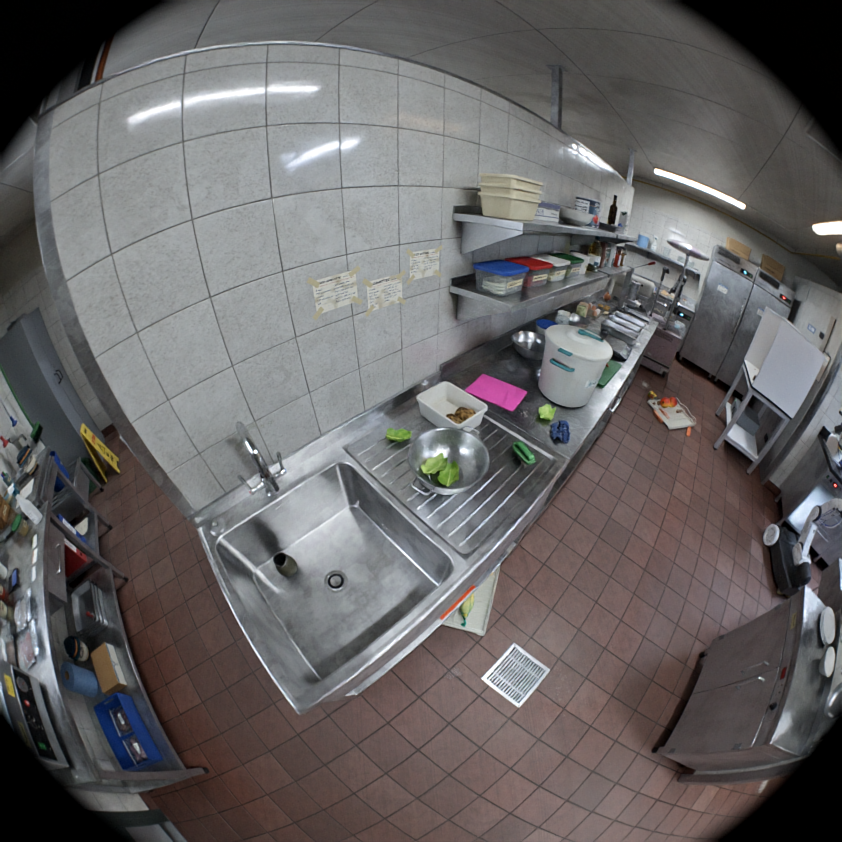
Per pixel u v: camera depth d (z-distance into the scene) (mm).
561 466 1069
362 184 679
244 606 689
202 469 791
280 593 956
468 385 1431
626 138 1549
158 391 590
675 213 2879
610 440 2404
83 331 366
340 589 987
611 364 1616
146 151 256
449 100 621
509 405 1319
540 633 1342
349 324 939
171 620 1233
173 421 657
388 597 976
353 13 344
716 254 2355
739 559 1417
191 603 1347
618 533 1754
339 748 894
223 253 548
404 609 945
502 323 1605
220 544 834
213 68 200
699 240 2822
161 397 603
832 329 857
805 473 1267
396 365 1199
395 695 1129
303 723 970
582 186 1439
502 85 1159
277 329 770
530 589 1536
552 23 319
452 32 540
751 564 1351
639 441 2395
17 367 911
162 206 372
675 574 1469
